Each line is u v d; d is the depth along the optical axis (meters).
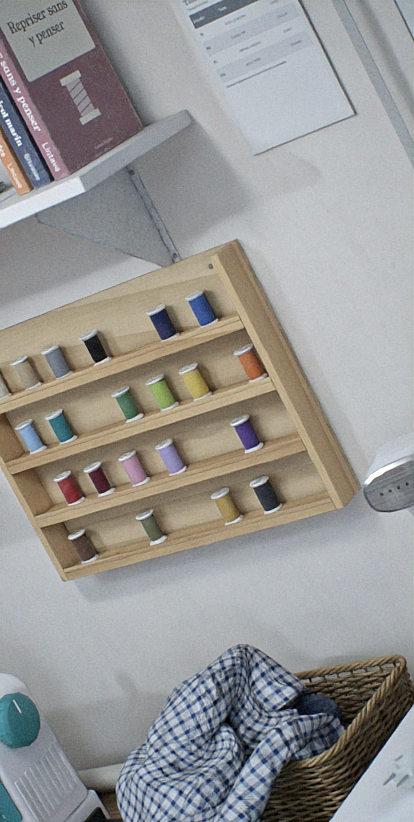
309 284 2.275
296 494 2.414
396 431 2.308
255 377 2.324
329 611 2.482
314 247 2.248
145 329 2.411
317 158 2.193
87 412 2.517
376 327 2.257
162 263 2.328
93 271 2.419
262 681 2.337
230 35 2.168
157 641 2.652
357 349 2.283
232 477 2.450
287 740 2.212
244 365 2.323
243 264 2.289
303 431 2.305
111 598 2.657
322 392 2.335
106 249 2.394
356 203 2.195
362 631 2.471
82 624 2.707
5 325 2.528
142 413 2.474
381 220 2.189
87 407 2.514
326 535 2.429
